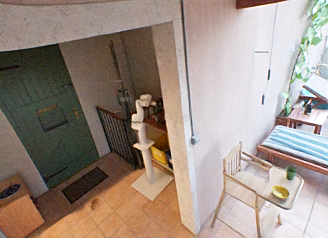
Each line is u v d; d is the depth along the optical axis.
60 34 0.771
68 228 2.412
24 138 2.704
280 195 1.541
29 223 2.431
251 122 2.577
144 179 2.913
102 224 2.383
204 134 1.772
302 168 2.698
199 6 1.328
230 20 1.647
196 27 1.355
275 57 2.666
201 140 1.757
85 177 3.161
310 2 3.124
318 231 2.032
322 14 3.345
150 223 2.300
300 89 4.293
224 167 1.770
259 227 1.714
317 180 2.512
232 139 2.256
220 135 2.011
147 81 3.331
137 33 3.014
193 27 1.332
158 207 2.472
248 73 2.155
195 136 1.610
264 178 2.633
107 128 3.535
